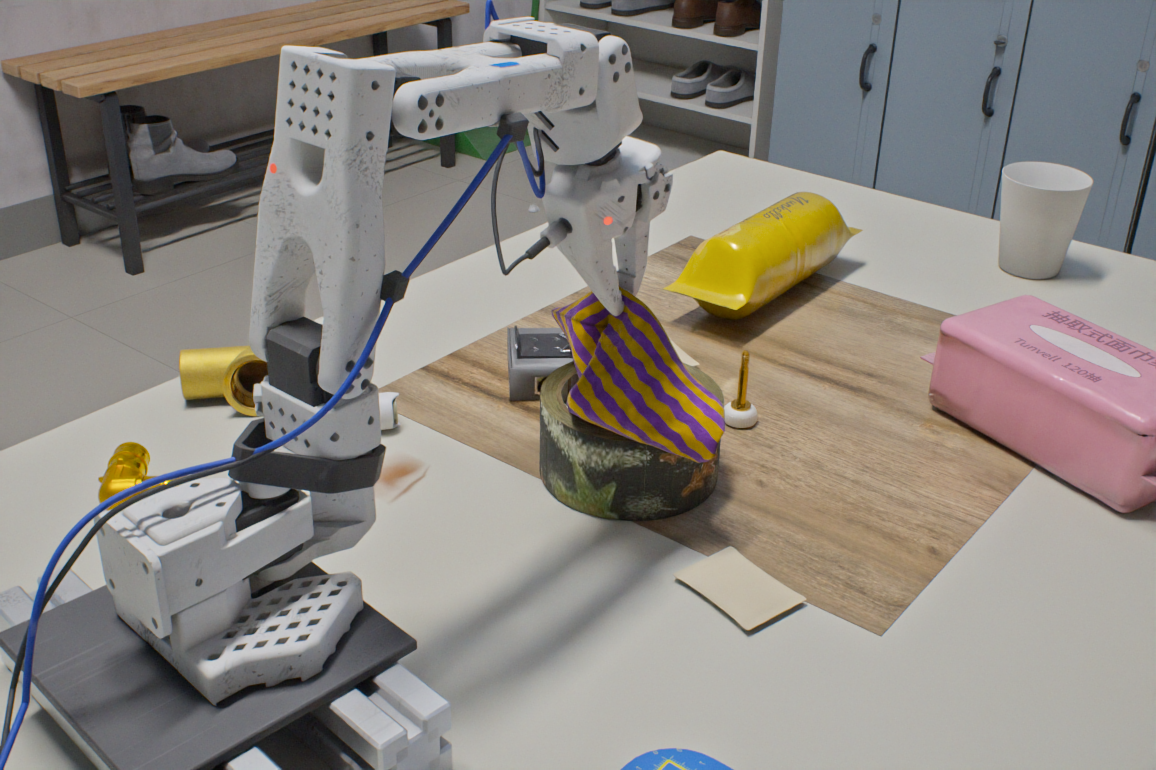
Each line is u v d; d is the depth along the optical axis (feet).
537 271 3.530
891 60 9.528
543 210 10.979
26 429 7.477
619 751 1.915
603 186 2.202
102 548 1.783
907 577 2.320
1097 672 2.107
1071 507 2.548
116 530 1.721
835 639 2.162
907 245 3.787
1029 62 8.870
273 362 1.853
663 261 3.616
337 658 1.853
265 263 1.825
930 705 2.024
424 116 1.748
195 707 1.755
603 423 2.346
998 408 2.700
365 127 1.692
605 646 2.128
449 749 1.842
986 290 3.506
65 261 9.692
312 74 1.701
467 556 2.341
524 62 1.920
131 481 2.386
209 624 1.786
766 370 3.035
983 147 9.297
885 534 2.440
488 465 2.623
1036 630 2.199
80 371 8.133
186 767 1.656
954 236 3.865
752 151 10.989
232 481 1.829
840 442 2.744
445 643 2.123
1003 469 2.665
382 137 1.722
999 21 8.899
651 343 2.380
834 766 1.900
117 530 1.721
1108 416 2.475
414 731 1.786
